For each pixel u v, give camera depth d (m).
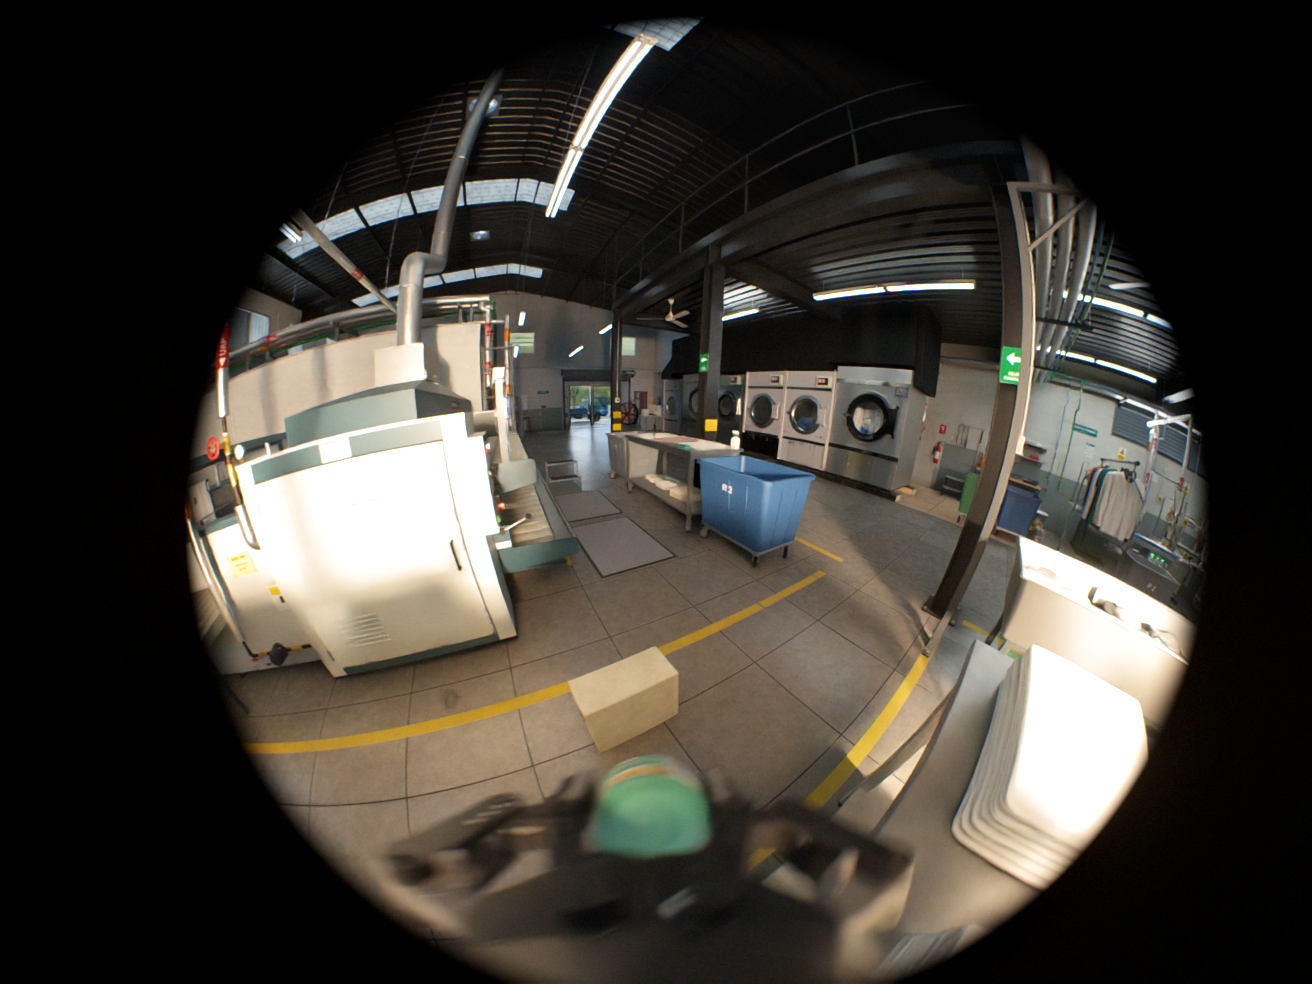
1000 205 0.660
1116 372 1.753
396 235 3.164
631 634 1.655
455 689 1.078
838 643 1.610
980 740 0.255
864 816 0.565
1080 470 2.757
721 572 2.358
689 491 2.846
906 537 3.155
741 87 1.450
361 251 2.827
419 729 0.814
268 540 0.475
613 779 0.098
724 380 7.682
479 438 1.024
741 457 2.937
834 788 0.814
